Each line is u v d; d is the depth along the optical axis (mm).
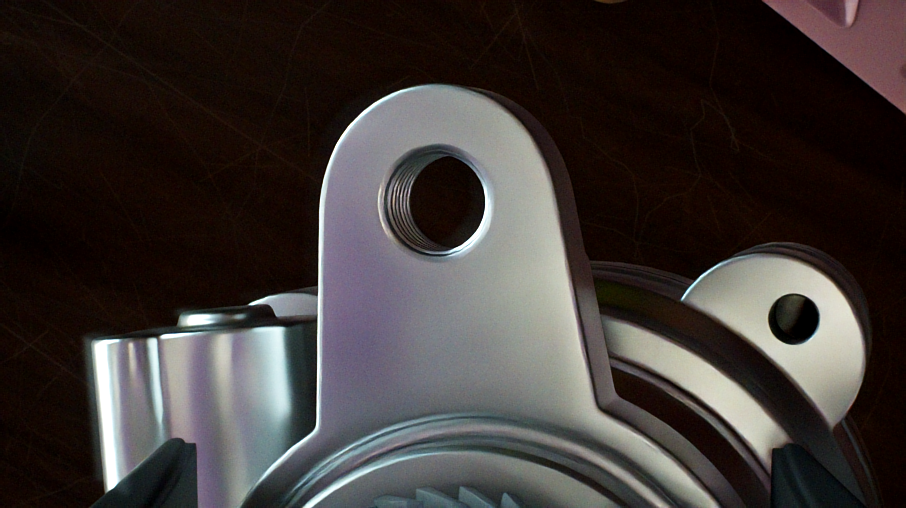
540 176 241
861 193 513
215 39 550
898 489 562
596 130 527
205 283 600
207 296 603
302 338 264
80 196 597
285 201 573
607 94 520
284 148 563
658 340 273
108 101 573
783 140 512
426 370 244
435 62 531
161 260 601
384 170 244
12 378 649
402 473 238
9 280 625
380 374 244
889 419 550
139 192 589
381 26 530
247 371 261
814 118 505
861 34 465
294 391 263
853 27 464
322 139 557
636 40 509
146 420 261
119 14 555
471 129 242
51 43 568
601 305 282
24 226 611
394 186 245
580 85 521
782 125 509
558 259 241
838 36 466
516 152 241
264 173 570
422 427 245
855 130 504
